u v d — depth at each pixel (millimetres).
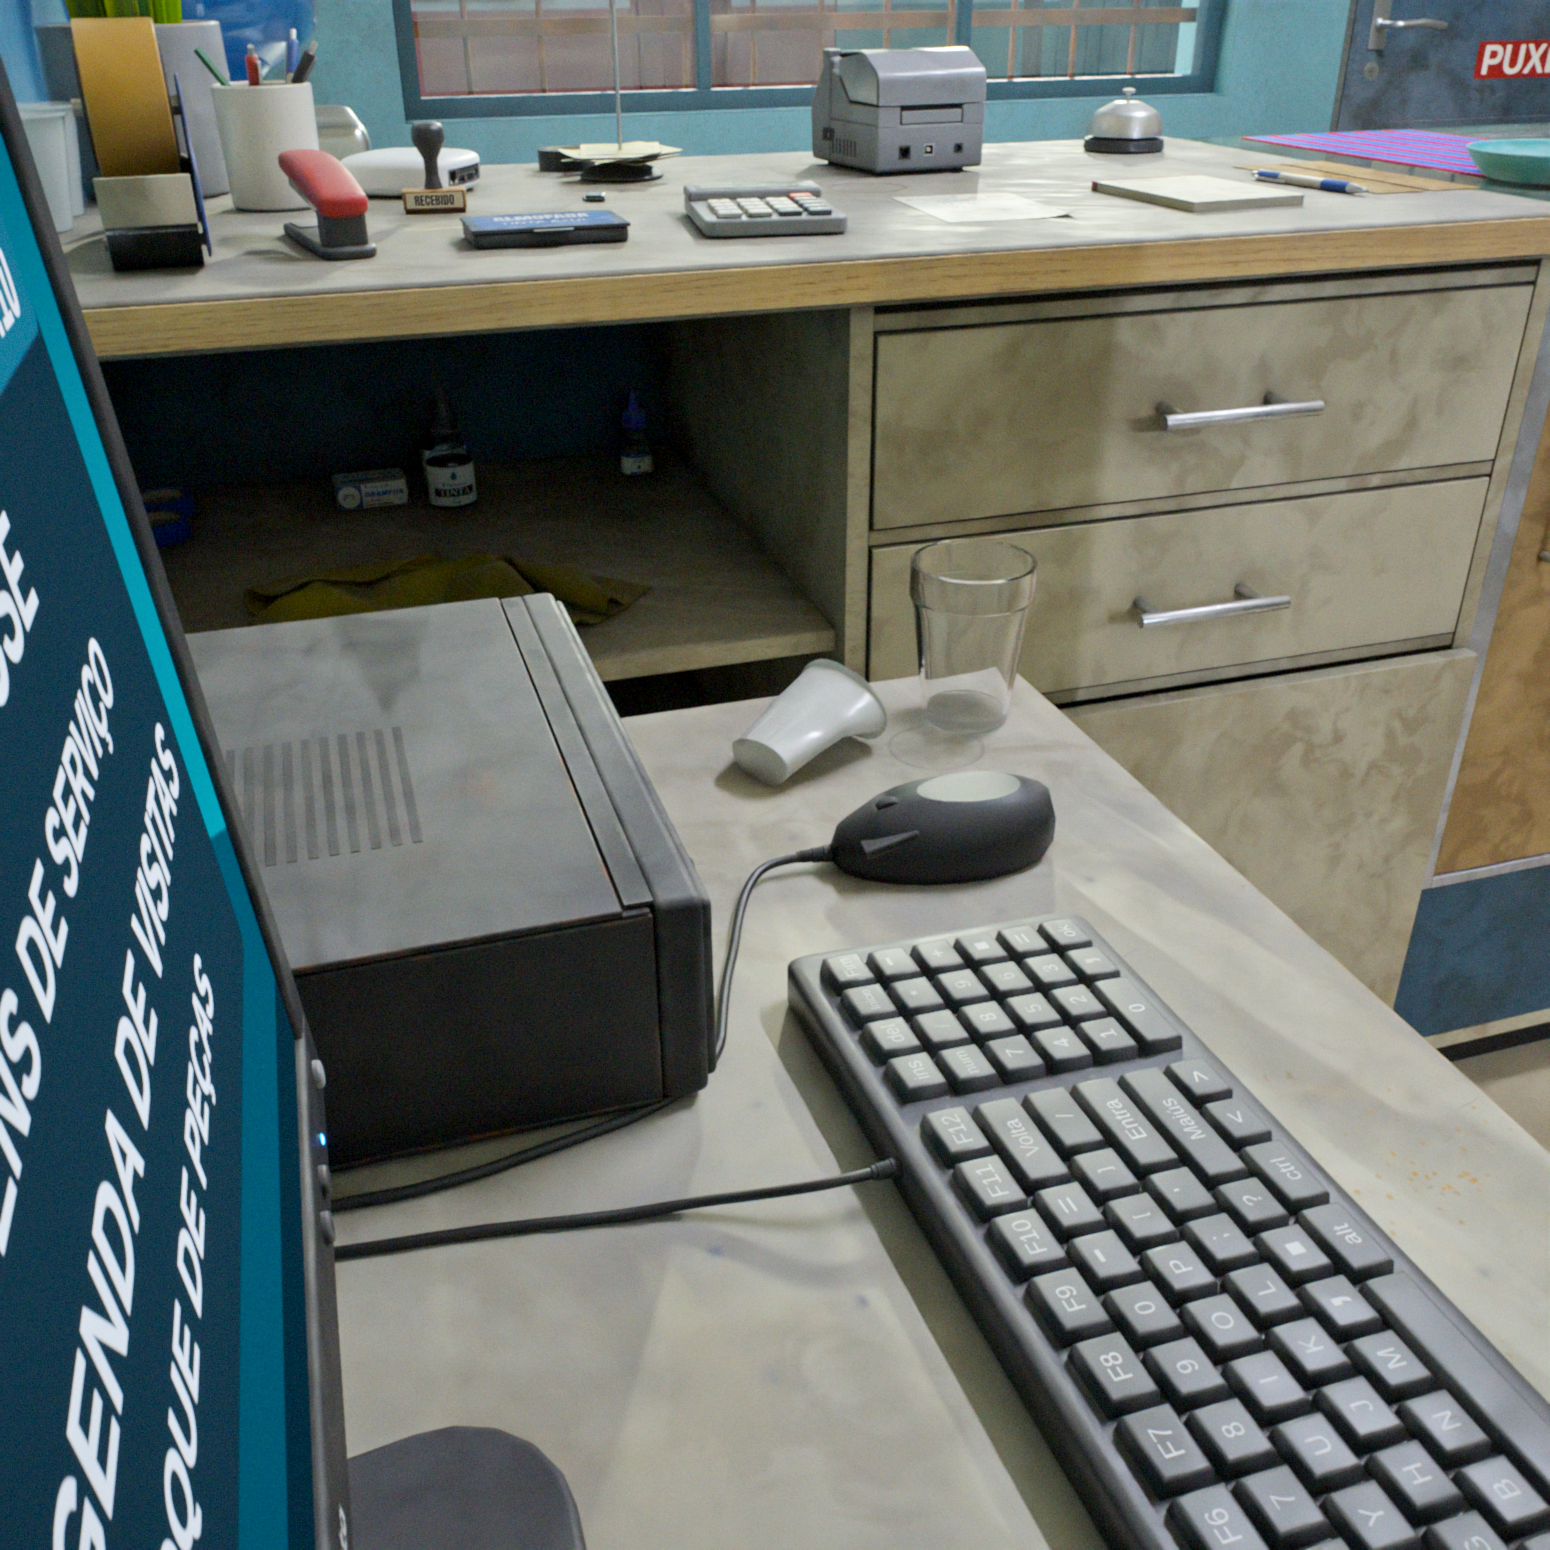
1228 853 1347
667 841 532
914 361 1055
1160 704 1244
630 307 956
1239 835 1340
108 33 916
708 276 962
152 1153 225
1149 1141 490
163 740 316
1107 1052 533
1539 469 1278
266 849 528
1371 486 1232
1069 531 1159
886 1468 408
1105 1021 548
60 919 205
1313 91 2957
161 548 1341
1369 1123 528
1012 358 1077
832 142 1423
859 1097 522
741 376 1311
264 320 894
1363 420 1194
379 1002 479
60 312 311
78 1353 169
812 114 1451
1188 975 607
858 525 1103
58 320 309
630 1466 409
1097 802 734
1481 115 3097
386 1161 516
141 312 872
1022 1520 394
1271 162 1444
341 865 519
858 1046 538
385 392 1508
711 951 516
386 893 503
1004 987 564
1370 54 2961
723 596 1225
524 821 545
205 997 296
